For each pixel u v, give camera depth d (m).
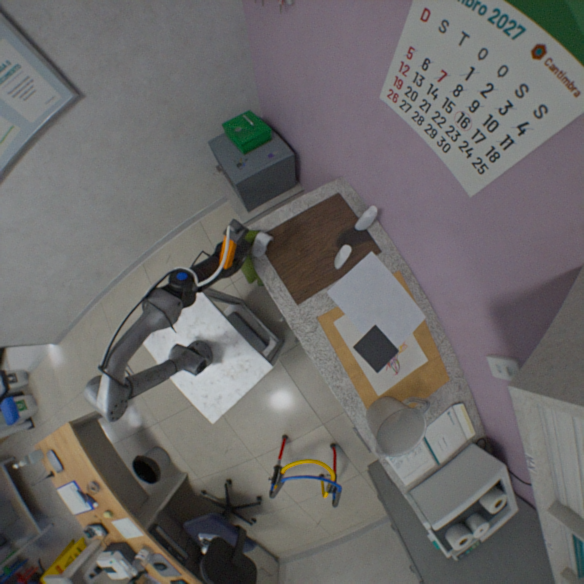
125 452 1.424
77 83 0.348
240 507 1.292
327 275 0.730
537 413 0.142
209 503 1.383
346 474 1.427
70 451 0.728
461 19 0.129
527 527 0.358
